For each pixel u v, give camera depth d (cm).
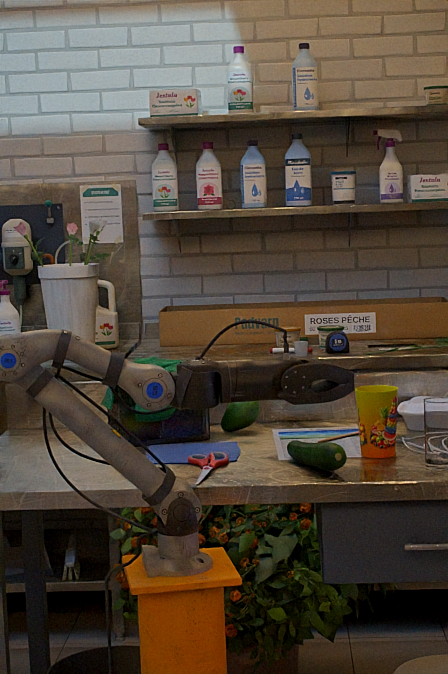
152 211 427.5
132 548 322.7
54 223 428.1
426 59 416.8
